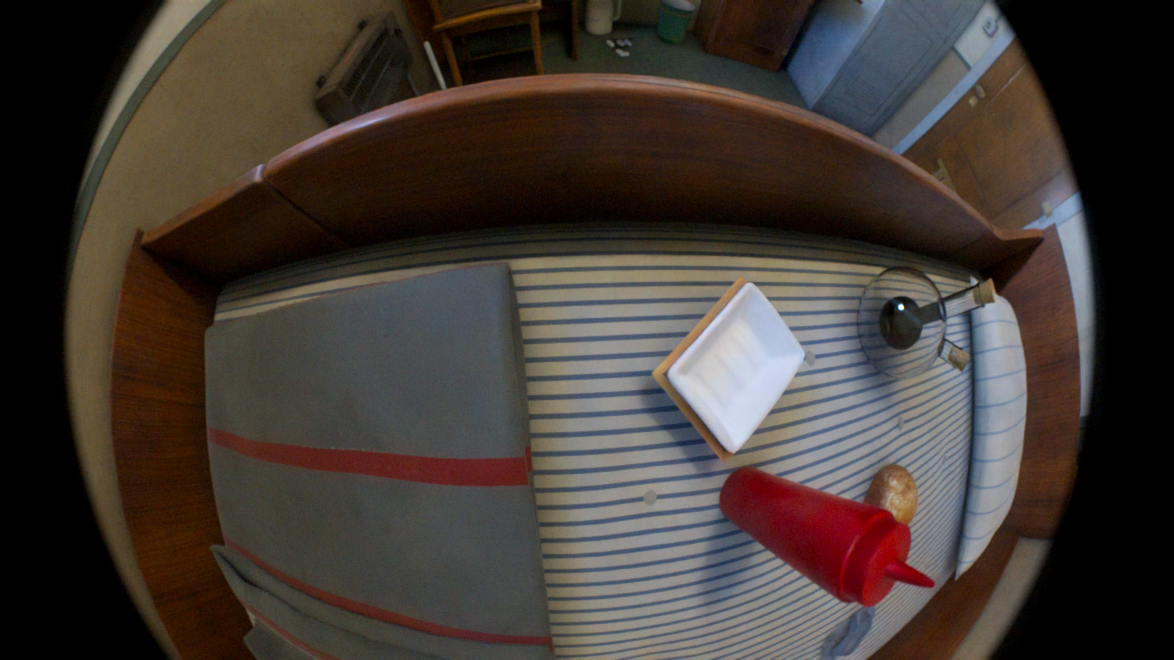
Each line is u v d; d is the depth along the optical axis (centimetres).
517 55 121.5
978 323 23.1
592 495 24.5
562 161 22.5
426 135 17.8
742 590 21.9
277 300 27.7
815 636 19.3
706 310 27.7
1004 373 15.9
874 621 18.0
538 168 23.1
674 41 124.5
